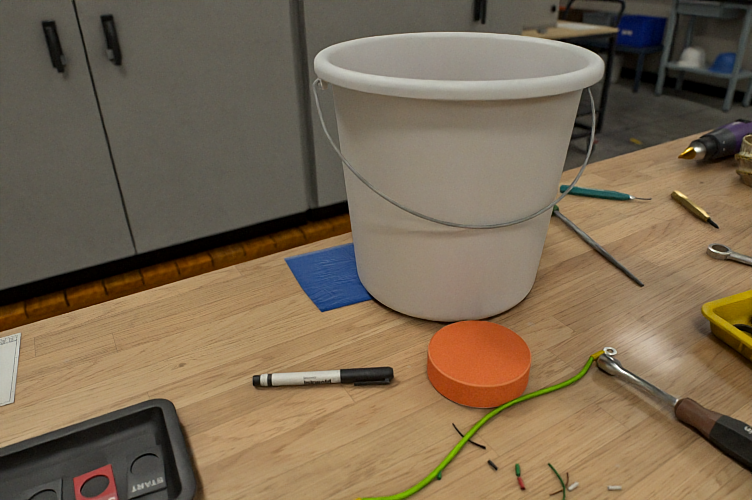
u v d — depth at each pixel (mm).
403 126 500
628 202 900
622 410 501
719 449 457
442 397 522
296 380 535
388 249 589
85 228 2019
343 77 498
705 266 718
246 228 2421
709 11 4454
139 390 539
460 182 515
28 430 493
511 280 601
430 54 705
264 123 2213
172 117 2019
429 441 476
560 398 517
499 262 576
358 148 552
